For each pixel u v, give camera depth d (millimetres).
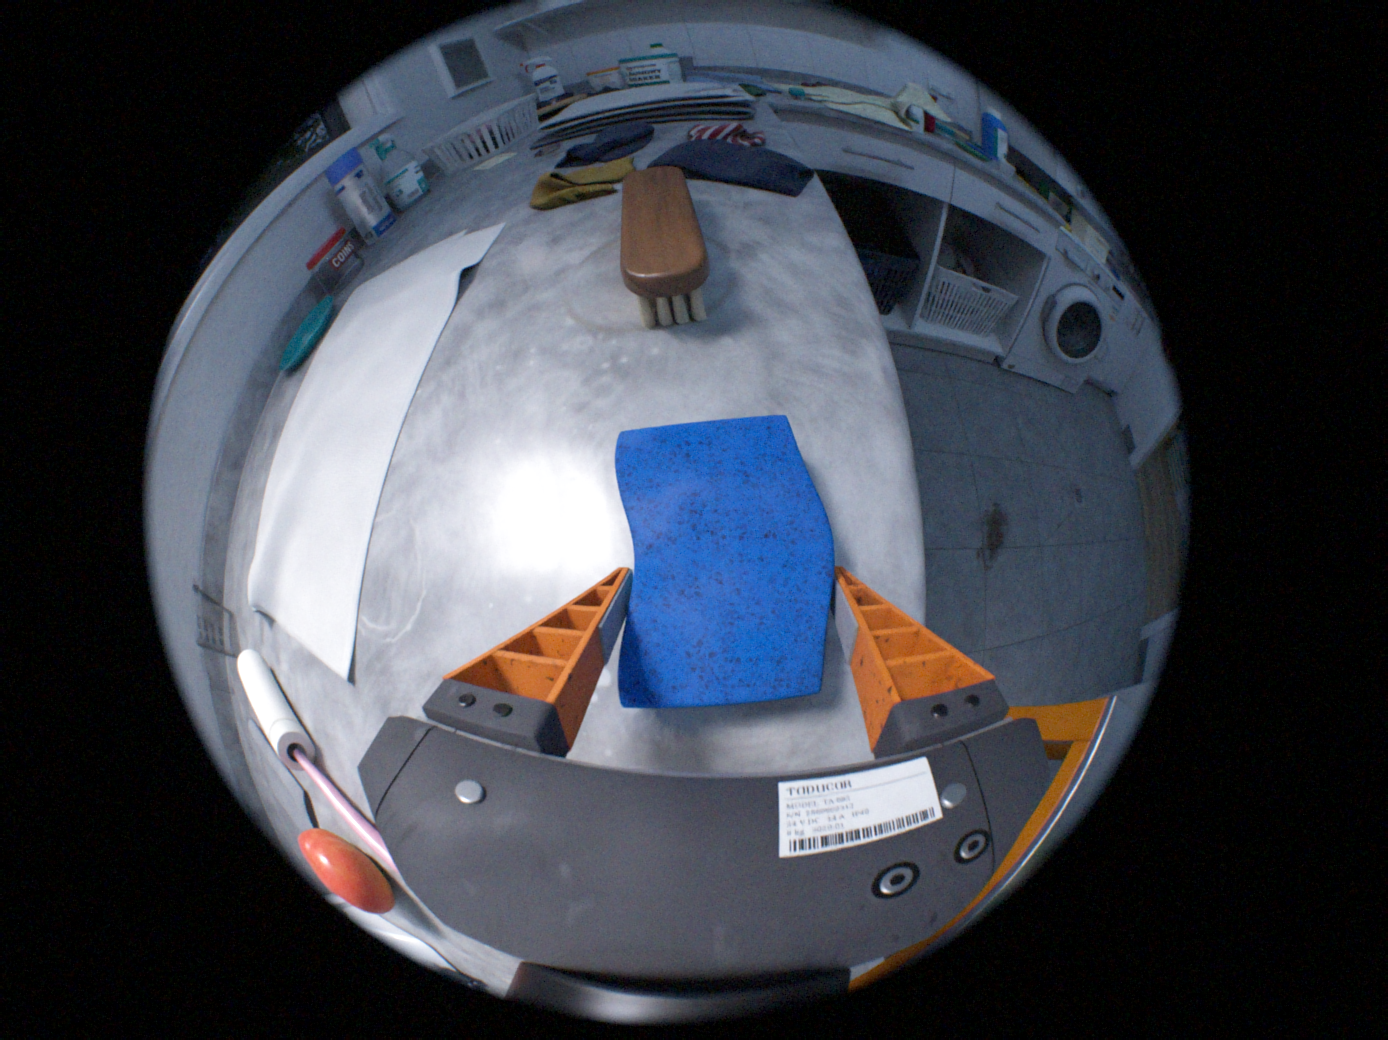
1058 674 710
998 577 908
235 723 150
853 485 167
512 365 222
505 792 53
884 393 180
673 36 495
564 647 113
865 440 174
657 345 209
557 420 201
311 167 168
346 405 237
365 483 211
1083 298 519
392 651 171
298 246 278
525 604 170
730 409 189
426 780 51
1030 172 426
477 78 408
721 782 58
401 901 91
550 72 565
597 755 143
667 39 515
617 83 654
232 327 196
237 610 209
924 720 64
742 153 271
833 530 162
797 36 381
